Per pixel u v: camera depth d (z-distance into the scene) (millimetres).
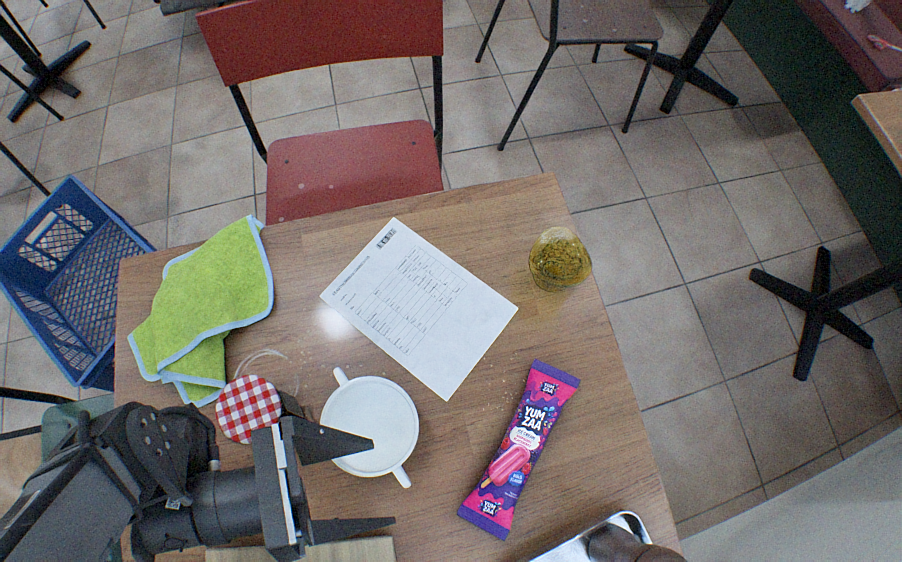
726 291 1372
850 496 883
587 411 512
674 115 1664
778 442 1179
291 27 788
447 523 463
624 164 1559
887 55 1251
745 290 1373
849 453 1156
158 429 293
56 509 183
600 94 1692
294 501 325
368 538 444
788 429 1194
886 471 914
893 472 886
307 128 1606
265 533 295
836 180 1549
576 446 496
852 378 1251
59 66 1732
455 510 469
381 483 479
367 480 480
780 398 1232
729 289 1374
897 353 1282
